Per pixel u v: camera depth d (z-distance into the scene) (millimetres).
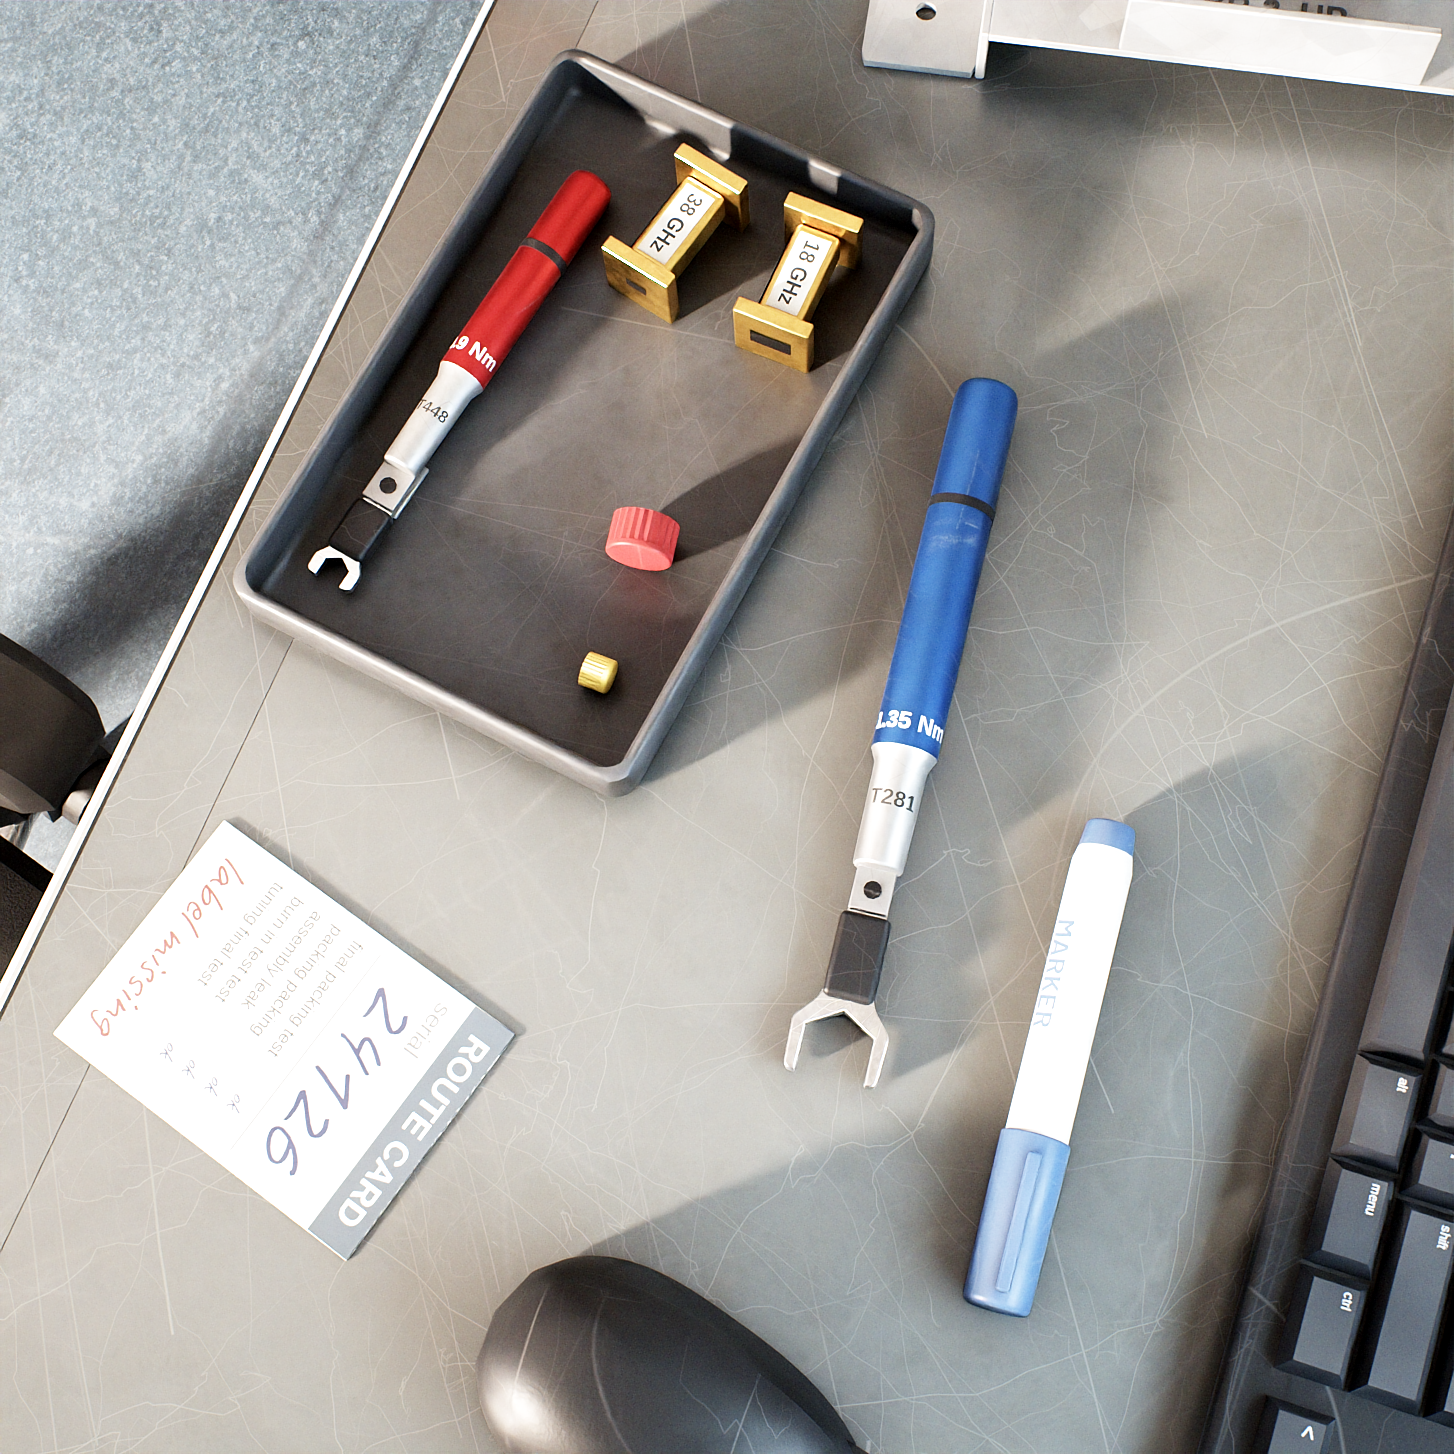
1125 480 679
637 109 713
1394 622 663
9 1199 628
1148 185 708
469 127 720
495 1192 624
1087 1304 610
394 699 667
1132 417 685
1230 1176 619
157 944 646
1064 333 694
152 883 653
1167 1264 613
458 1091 631
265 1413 609
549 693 662
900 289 677
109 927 649
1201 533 673
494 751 661
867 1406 604
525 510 679
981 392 669
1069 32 697
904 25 724
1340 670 660
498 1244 620
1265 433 682
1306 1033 629
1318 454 680
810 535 677
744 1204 621
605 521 677
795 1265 616
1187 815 649
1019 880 645
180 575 1595
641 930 644
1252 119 713
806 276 678
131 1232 624
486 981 641
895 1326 610
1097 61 721
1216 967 636
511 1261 619
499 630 668
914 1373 607
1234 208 704
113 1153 631
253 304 1656
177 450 1624
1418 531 671
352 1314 616
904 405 689
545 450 684
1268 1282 594
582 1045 635
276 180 1685
